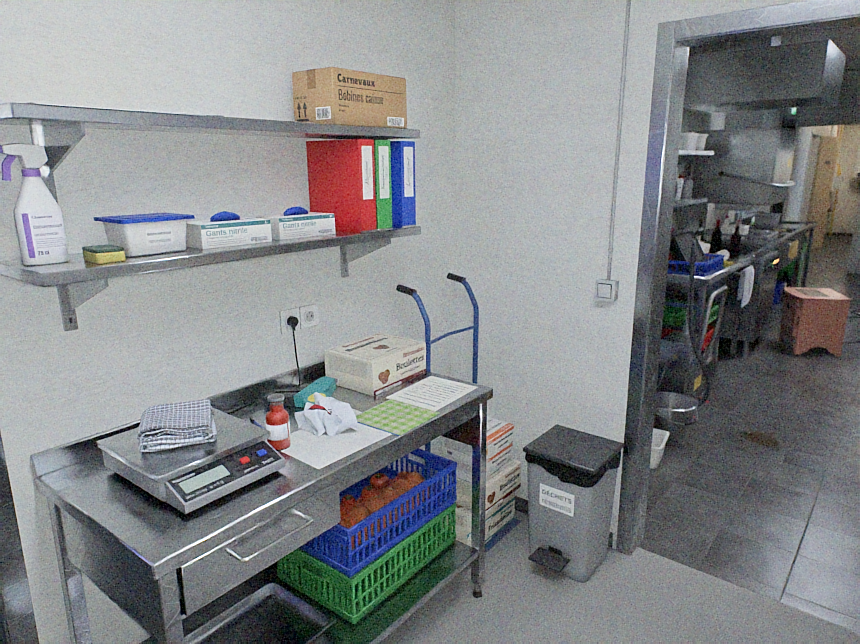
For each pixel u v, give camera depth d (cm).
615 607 234.0
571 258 254.1
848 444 368.0
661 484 322.2
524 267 268.9
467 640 218.1
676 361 394.5
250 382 210.1
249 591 211.0
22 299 153.0
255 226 177.2
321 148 205.9
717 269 445.4
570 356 263.5
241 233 174.2
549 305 264.9
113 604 184.0
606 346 252.2
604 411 258.7
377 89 202.0
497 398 292.5
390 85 206.3
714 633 221.6
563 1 235.2
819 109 902.2
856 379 476.3
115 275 142.0
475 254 283.8
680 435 362.4
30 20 146.0
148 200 173.5
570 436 257.3
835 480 326.9
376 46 232.6
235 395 202.8
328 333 235.2
